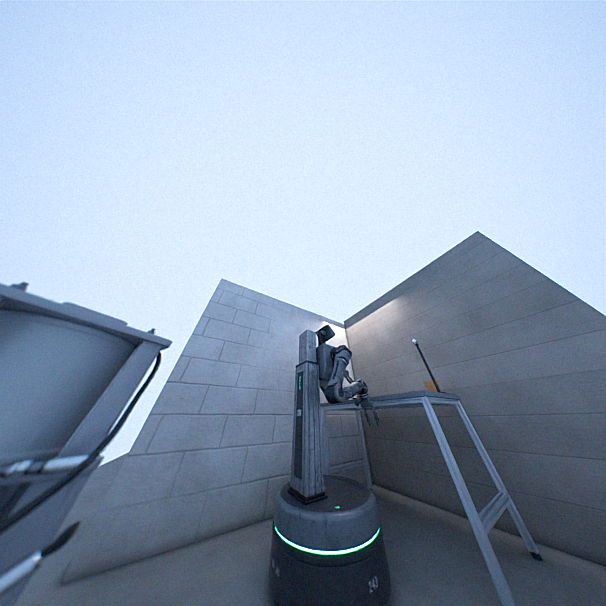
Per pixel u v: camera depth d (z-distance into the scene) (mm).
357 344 2237
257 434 1187
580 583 561
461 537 804
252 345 1540
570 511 711
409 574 620
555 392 838
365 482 1450
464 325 1266
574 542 682
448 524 905
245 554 726
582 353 806
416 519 957
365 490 747
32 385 357
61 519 326
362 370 2016
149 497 793
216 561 690
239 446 1093
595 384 753
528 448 854
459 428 1109
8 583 214
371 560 526
